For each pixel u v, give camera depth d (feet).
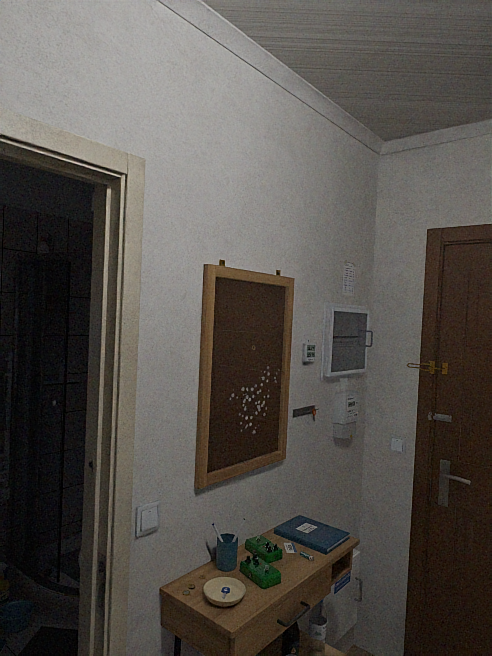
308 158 6.000
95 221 4.125
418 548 7.067
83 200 10.346
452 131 6.748
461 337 6.742
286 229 5.714
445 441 6.870
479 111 6.192
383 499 7.463
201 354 4.666
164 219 4.259
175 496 4.541
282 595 4.407
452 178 6.838
